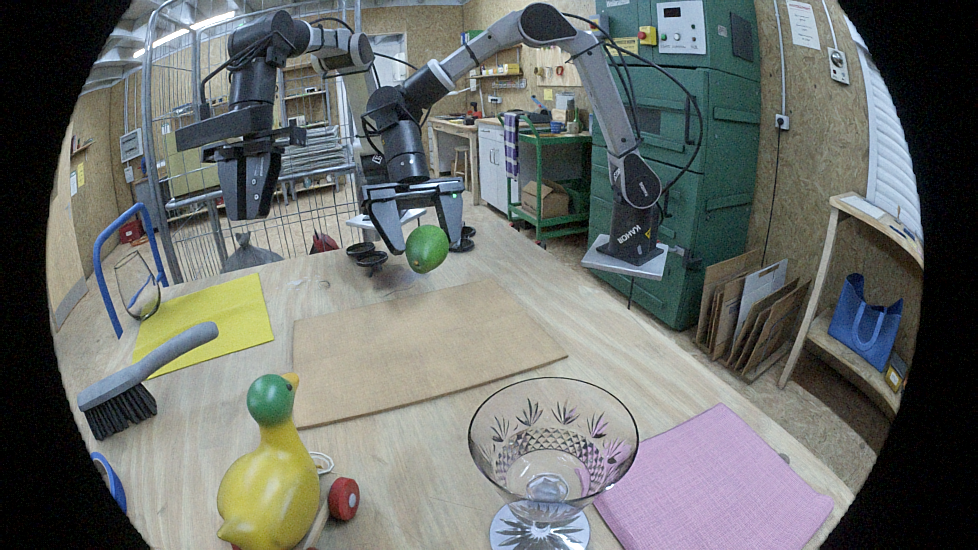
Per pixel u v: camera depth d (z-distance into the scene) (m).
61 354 1.387
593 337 0.465
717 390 0.357
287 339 0.476
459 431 0.343
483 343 0.459
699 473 0.264
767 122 1.607
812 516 0.164
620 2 1.675
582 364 0.421
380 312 0.527
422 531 0.246
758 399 1.372
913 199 0.683
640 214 0.595
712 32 1.278
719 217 1.687
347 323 0.503
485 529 0.248
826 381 1.339
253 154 0.373
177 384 0.373
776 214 1.700
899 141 0.706
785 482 0.222
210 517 0.219
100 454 0.190
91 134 2.678
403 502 0.270
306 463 0.225
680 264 1.744
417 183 0.546
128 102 3.348
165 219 1.007
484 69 4.563
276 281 0.631
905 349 0.812
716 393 0.353
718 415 0.318
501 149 3.274
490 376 0.405
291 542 0.175
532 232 3.256
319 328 0.492
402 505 0.268
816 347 1.518
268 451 0.212
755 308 1.407
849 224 1.247
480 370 0.415
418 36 4.851
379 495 0.275
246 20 3.551
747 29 1.334
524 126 2.952
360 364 0.426
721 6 1.245
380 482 0.288
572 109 3.106
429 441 0.332
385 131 0.546
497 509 0.265
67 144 1.655
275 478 0.195
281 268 0.680
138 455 0.250
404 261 0.686
